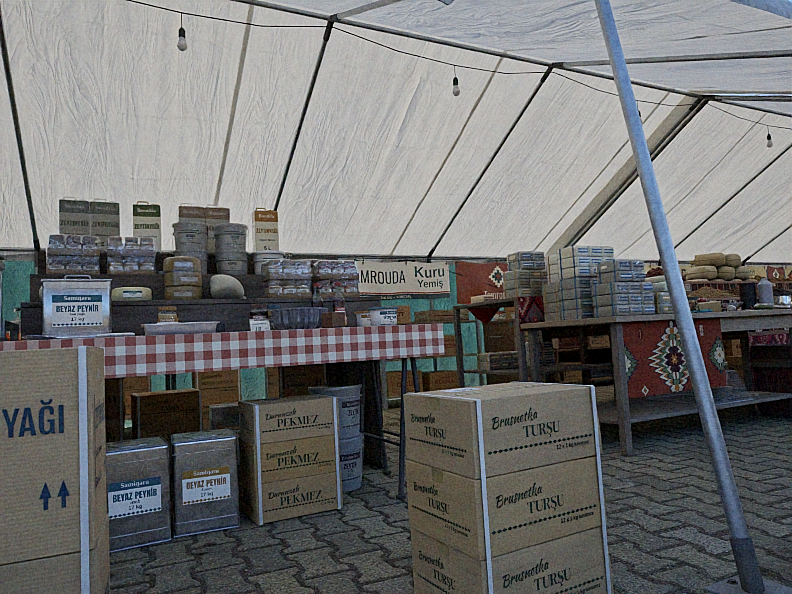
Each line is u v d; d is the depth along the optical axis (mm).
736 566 1440
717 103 5938
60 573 951
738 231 8391
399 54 4423
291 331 2239
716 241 8549
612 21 1783
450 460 1365
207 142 4621
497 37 3709
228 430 2349
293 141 4830
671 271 1594
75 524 965
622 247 7953
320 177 5272
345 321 2589
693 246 8546
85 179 4616
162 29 3783
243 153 4833
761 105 5937
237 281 2913
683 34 3017
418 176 5592
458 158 5606
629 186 6712
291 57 4214
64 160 4424
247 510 2317
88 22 3622
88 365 995
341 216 5762
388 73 4534
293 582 1640
